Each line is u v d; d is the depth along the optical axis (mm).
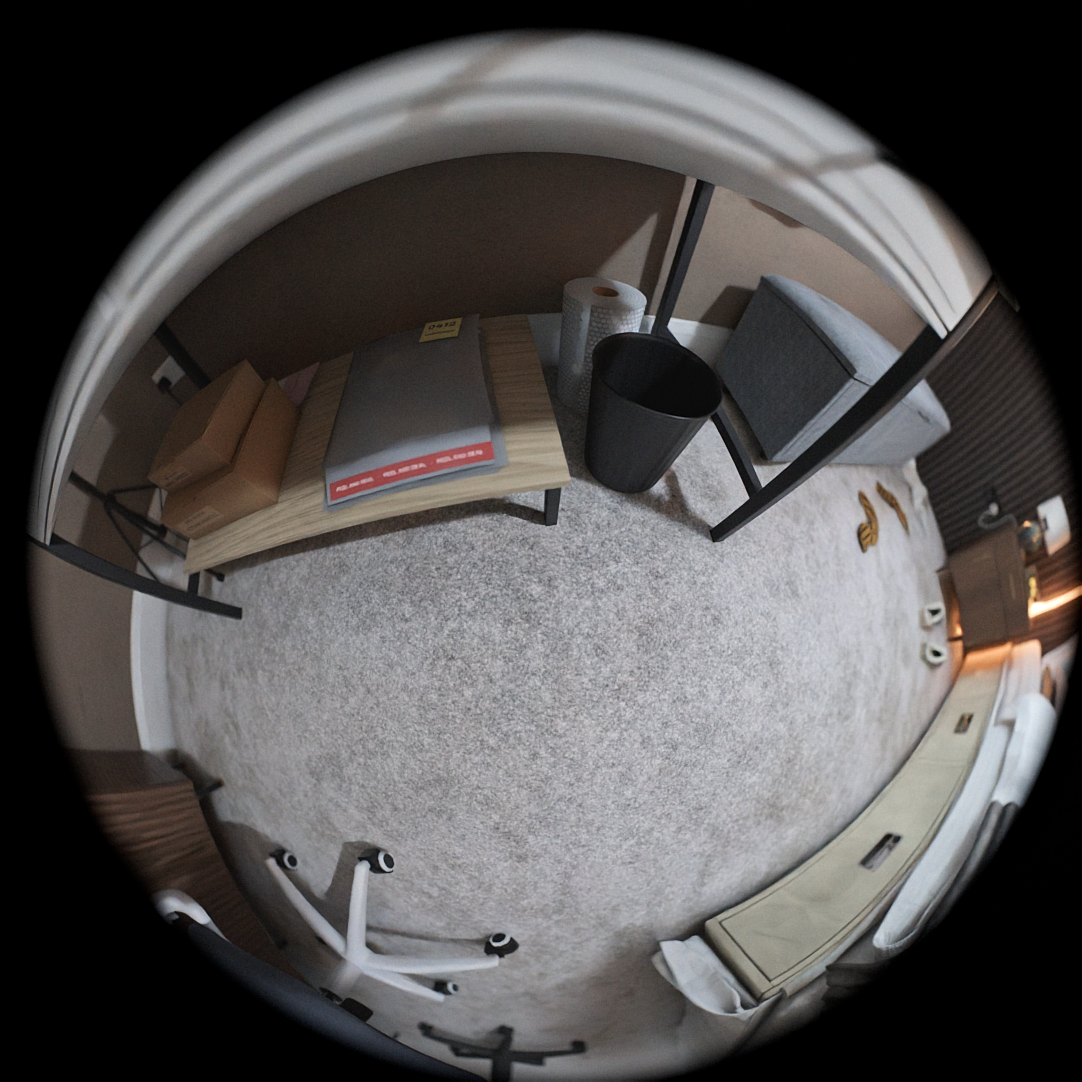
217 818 286
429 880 372
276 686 476
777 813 433
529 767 478
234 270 173
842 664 547
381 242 320
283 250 216
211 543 365
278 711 459
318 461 423
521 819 443
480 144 77
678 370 494
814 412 457
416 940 284
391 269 391
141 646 312
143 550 376
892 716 488
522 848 420
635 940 318
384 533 598
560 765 482
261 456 347
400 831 410
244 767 388
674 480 668
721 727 508
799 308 367
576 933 334
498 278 491
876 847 203
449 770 466
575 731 503
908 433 485
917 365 108
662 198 300
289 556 570
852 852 249
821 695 524
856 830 310
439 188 244
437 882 373
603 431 499
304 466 420
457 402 411
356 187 172
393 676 514
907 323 365
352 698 492
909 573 647
